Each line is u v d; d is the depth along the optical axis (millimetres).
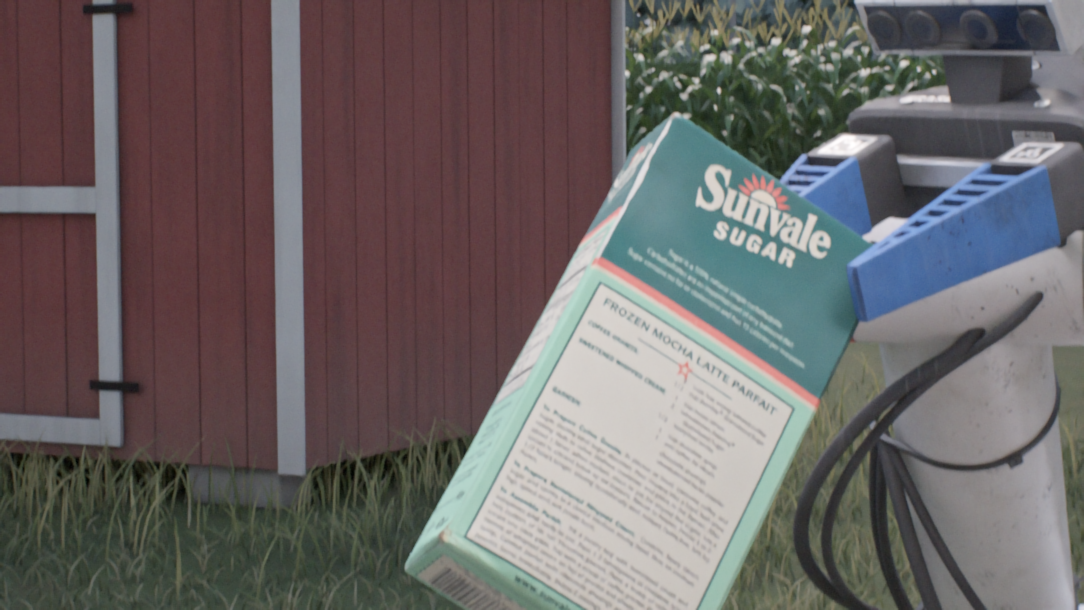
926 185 965
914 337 1114
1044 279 1076
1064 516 1260
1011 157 910
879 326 1109
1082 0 917
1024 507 1215
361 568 7777
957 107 953
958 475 1190
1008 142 937
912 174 967
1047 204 896
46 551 8022
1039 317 1086
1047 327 1090
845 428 1153
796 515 1203
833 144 973
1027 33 921
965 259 884
